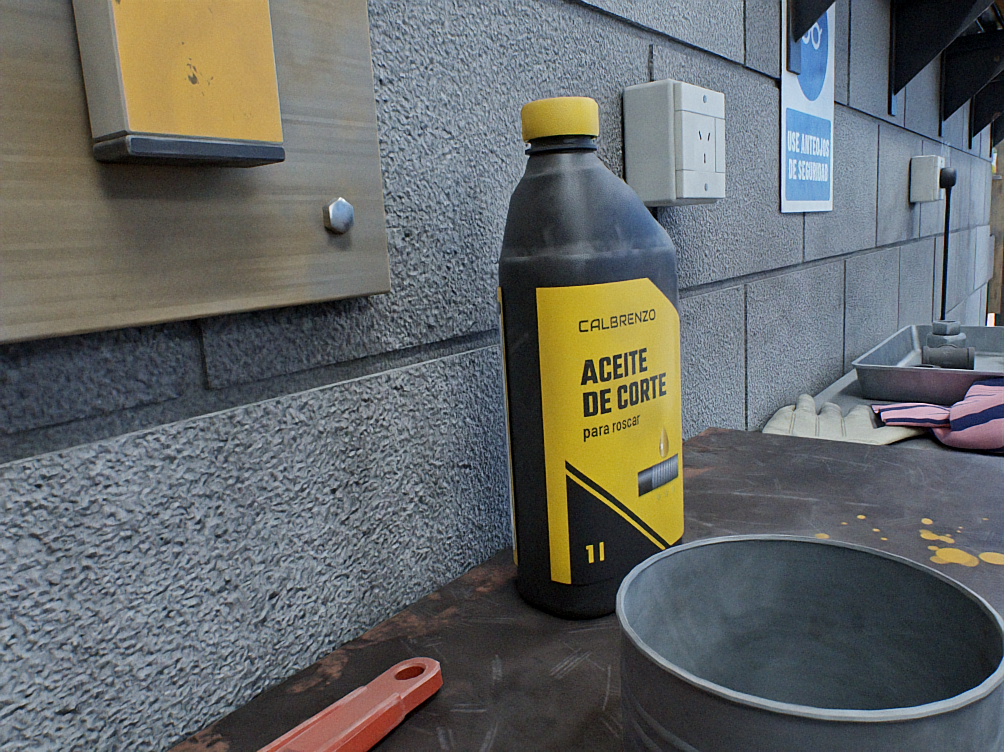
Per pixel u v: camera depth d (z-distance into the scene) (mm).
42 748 255
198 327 296
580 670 321
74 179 236
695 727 186
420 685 297
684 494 524
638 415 362
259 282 291
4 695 245
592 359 339
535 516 362
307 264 309
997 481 512
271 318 320
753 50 746
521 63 449
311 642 345
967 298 2239
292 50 298
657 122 528
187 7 235
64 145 233
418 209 387
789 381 900
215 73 244
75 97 235
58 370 254
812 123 906
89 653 266
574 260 331
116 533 271
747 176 753
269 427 320
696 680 183
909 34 1216
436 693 311
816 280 967
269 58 260
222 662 308
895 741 168
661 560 254
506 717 293
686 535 454
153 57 228
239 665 315
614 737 278
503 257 354
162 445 283
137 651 280
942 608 228
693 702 185
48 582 254
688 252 651
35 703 253
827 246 1001
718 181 576
